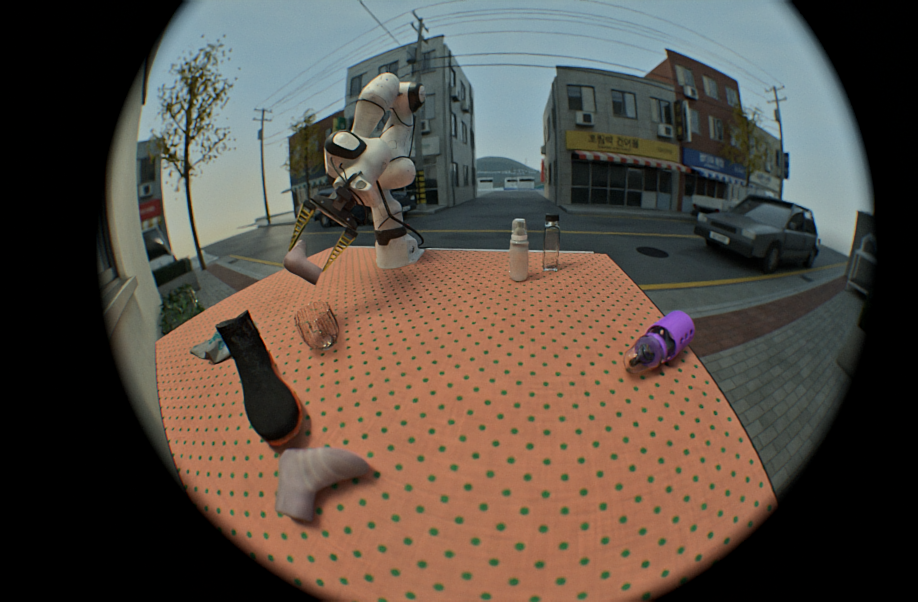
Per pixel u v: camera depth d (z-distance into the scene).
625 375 0.253
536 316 0.437
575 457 0.152
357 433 0.174
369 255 0.868
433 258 0.812
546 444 0.176
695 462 0.084
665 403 0.182
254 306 0.401
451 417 0.220
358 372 0.277
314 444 0.138
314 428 0.160
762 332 0.806
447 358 0.328
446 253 0.865
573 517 0.084
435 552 0.054
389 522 0.077
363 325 0.402
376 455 0.152
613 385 0.241
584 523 0.074
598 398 0.226
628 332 0.347
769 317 0.895
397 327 0.405
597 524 0.069
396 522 0.079
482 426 0.207
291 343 0.306
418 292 0.554
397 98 0.615
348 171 0.411
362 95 0.469
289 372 0.236
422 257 0.826
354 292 0.543
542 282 0.589
